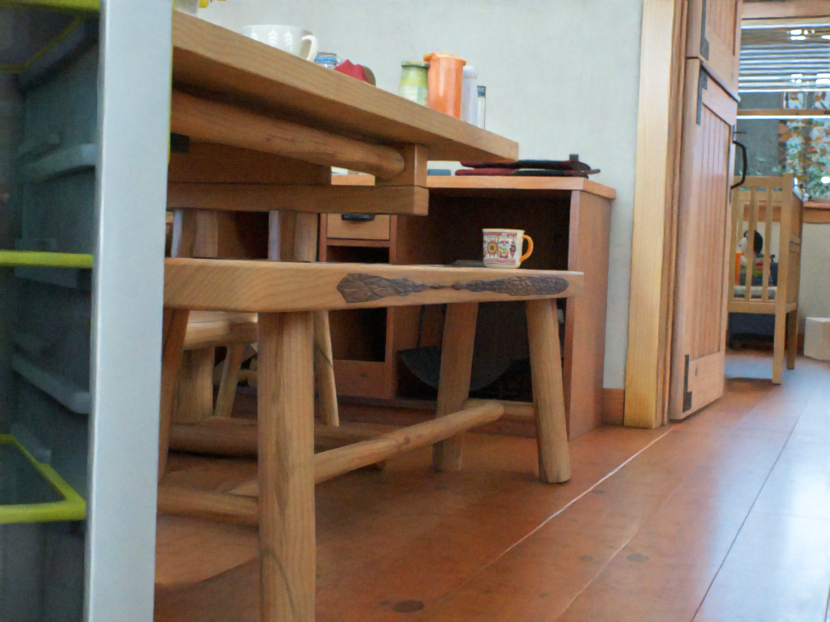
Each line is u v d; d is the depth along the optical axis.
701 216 3.908
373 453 1.944
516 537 2.062
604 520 2.231
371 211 2.587
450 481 2.568
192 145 2.741
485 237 2.638
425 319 3.635
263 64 1.693
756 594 1.755
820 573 1.894
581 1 3.617
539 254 3.651
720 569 1.895
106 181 0.759
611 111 3.593
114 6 0.755
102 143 0.761
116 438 0.771
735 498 2.502
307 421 1.459
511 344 3.666
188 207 2.745
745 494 2.552
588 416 3.433
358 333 3.709
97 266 0.765
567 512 2.291
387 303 1.619
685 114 3.686
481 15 3.727
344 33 3.890
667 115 3.516
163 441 1.531
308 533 1.447
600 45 3.600
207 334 2.533
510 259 2.619
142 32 0.763
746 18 7.677
